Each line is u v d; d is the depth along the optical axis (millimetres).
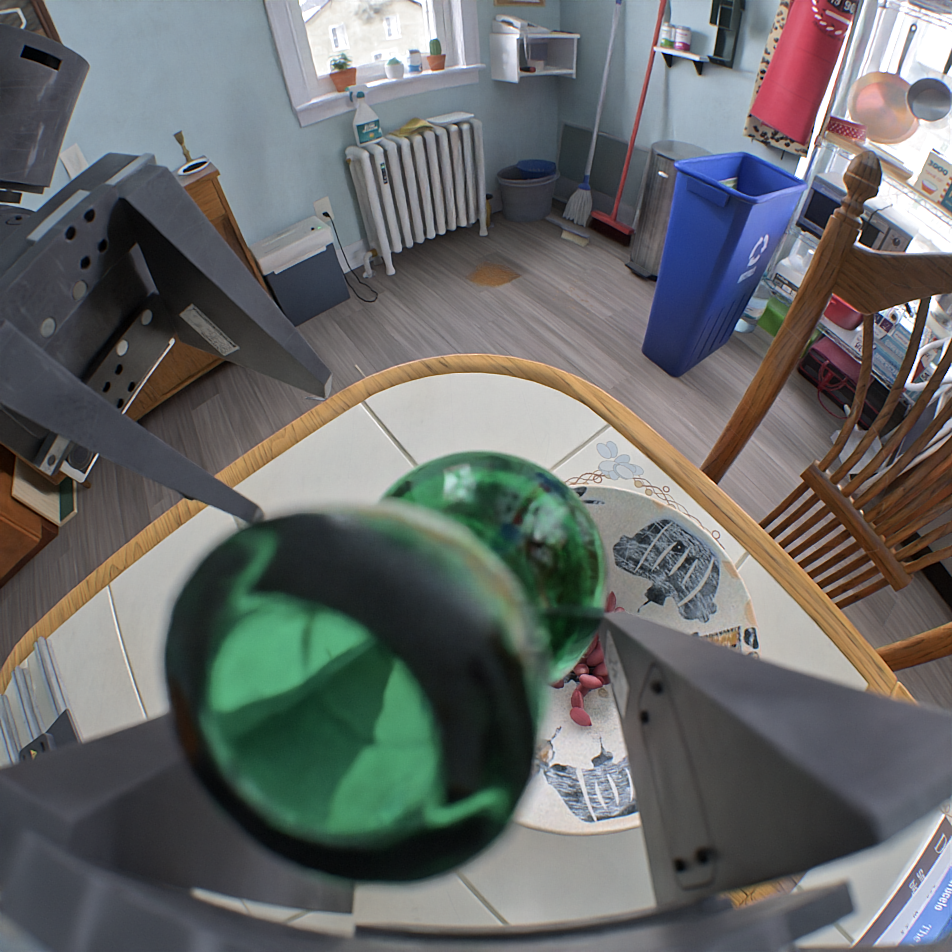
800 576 351
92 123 773
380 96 1360
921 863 166
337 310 1803
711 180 842
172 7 632
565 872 247
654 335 1423
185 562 404
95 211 75
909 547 331
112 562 407
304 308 1726
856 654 302
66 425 78
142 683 335
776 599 344
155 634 363
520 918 228
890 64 639
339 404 497
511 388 491
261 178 1377
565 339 1601
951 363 239
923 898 142
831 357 1337
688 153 1258
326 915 230
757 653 252
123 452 91
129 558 409
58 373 74
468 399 487
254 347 137
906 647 348
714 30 927
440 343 1629
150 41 685
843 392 1315
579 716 277
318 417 490
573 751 260
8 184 74
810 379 1428
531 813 219
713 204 896
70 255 74
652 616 314
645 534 320
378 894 243
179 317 131
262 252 1458
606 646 103
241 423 1503
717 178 1044
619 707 91
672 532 313
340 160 1519
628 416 461
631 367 1510
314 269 1615
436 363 520
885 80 637
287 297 1633
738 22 820
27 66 50
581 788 234
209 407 1566
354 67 1201
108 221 82
